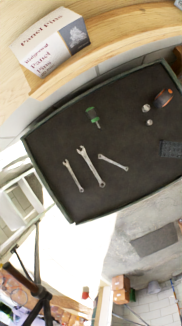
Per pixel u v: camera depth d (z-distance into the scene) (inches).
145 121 16.21
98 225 60.50
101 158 17.66
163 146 15.25
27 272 19.18
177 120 15.48
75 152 18.17
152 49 13.66
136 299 60.42
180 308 30.75
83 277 72.31
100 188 18.57
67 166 18.49
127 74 15.17
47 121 18.13
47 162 19.02
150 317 36.04
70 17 3.32
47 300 12.27
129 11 4.62
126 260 63.24
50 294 13.82
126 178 17.83
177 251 58.09
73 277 74.08
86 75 14.82
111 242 61.63
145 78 15.10
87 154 17.99
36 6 2.74
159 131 16.15
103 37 5.39
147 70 14.81
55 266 73.58
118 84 15.80
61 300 93.97
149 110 15.87
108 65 14.54
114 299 47.16
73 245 65.59
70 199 19.54
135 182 17.75
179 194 52.47
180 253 58.15
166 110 15.50
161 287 61.13
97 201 18.99
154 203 54.81
